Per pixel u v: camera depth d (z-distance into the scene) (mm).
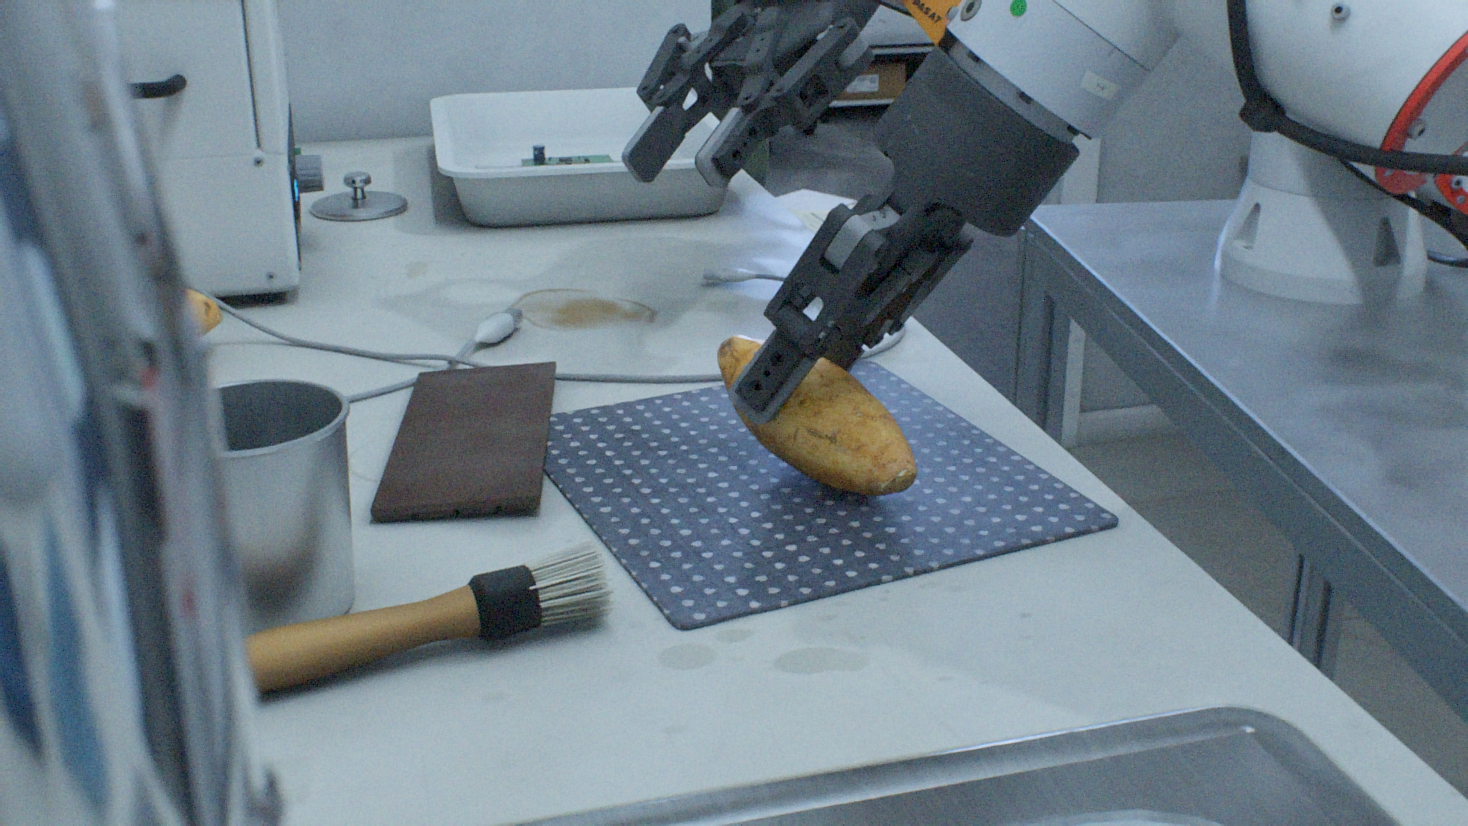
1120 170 2797
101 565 87
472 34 1335
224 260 889
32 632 86
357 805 465
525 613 544
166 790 94
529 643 554
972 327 3606
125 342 86
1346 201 1079
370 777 478
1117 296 1108
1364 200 1079
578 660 543
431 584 594
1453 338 1021
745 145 773
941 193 616
